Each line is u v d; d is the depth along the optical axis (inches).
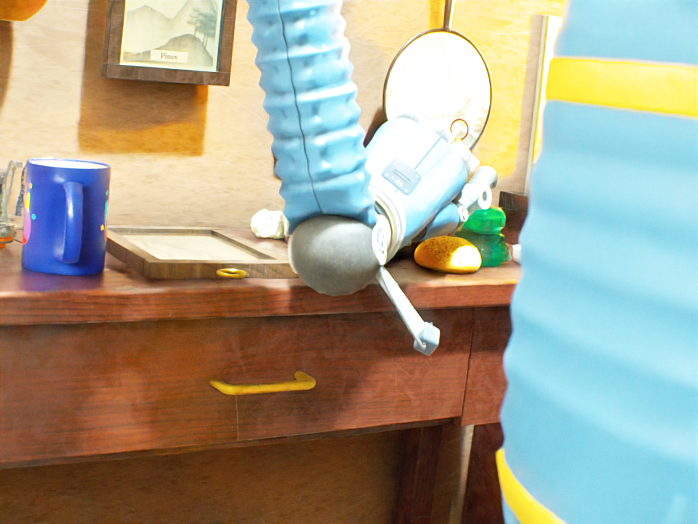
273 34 34.95
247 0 35.51
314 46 34.98
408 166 43.13
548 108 20.69
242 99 54.15
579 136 19.65
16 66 47.65
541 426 21.27
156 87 51.55
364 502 63.29
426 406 47.67
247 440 43.81
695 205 16.97
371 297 43.83
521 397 22.27
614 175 18.70
